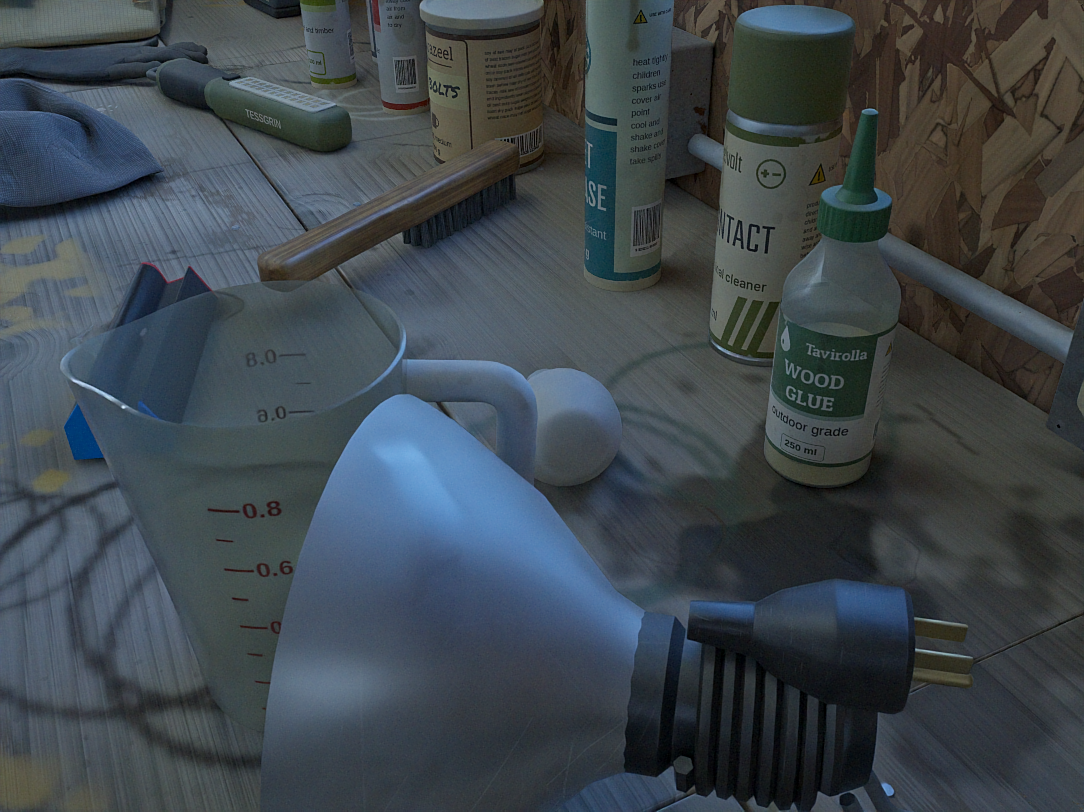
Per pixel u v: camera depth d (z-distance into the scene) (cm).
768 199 59.9
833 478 54.9
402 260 79.2
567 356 67.2
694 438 59.5
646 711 31.3
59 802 40.3
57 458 58.8
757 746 30.7
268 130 101.2
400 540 29.3
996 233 61.7
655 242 73.5
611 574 50.3
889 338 51.2
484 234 82.8
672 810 39.6
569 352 67.6
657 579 50.0
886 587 30.8
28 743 42.6
